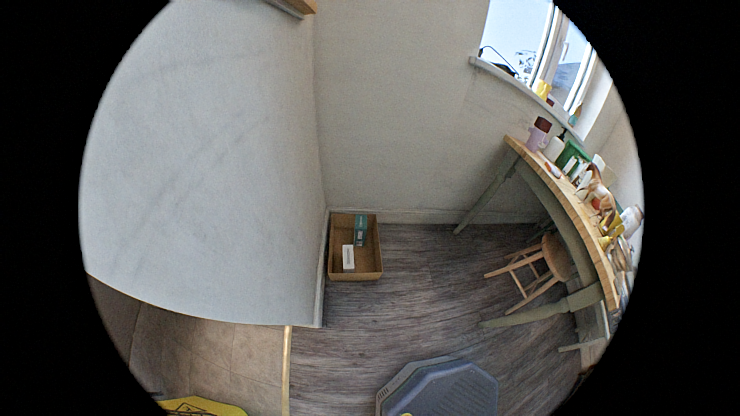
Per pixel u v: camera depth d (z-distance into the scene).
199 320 0.499
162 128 0.052
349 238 0.958
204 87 0.079
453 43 0.297
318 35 0.301
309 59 0.331
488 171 0.714
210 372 0.333
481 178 0.757
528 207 0.976
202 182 0.107
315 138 0.557
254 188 0.205
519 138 0.529
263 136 0.211
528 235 1.055
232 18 0.061
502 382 0.359
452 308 0.707
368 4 0.227
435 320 0.669
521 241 1.009
